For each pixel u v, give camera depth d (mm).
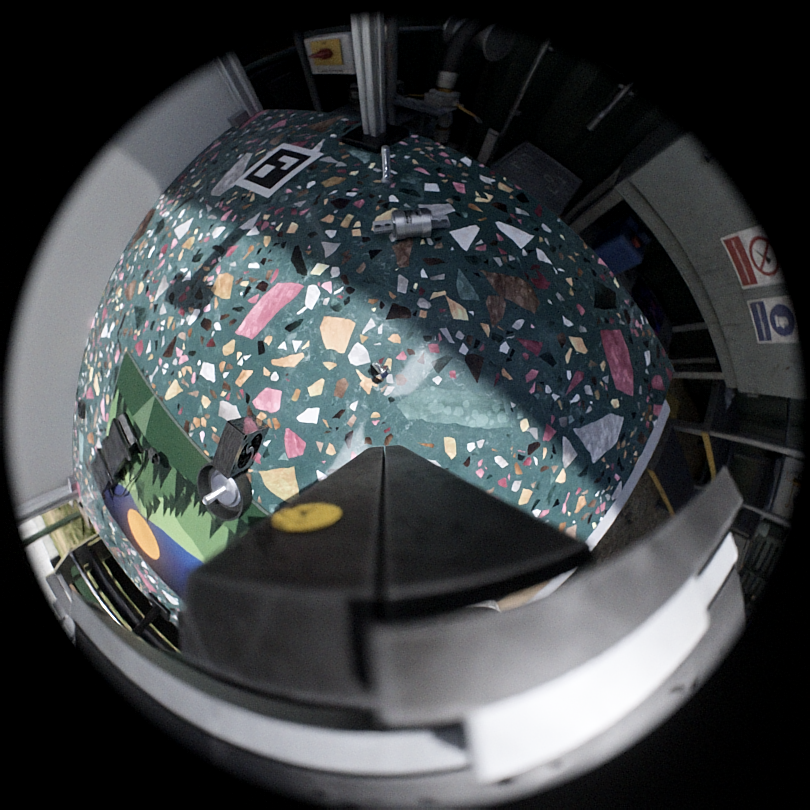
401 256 204
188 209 180
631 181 244
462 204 198
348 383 214
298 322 207
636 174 212
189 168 164
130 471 211
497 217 201
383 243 202
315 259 201
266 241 196
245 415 213
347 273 204
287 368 210
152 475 213
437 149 188
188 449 212
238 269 198
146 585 236
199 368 206
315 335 209
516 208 199
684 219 192
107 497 213
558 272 208
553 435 224
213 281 197
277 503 222
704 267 235
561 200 612
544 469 227
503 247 205
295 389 212
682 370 647
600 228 718
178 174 161
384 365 210
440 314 210
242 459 197
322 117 171
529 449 225
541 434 224
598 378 220
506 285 209
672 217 224
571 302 212
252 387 211
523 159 587
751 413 437
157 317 196
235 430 169
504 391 218
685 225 204
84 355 187
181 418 210
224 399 211
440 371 215
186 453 212
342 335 209
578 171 566
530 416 221
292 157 181
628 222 500
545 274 208
